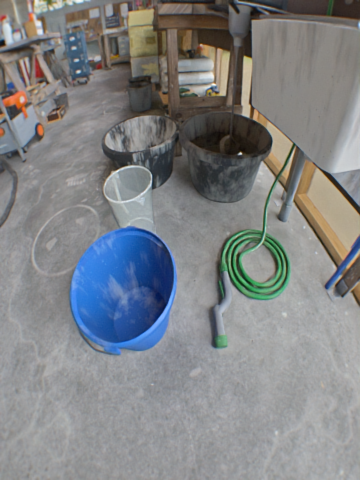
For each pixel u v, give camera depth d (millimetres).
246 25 666
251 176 946
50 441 335
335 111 269
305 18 282
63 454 322
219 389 484
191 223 933
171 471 335
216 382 498
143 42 2150
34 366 462
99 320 512
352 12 409
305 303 656
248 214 976
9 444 299
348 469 293
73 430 369
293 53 329
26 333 527
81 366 495
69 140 1591
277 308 652
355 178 395
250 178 951
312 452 341
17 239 815
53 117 1965
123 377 493
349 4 409
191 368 526
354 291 658
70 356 510
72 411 402
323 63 264
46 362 480
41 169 1272
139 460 347
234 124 1177
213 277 746
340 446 335
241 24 660
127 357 536
